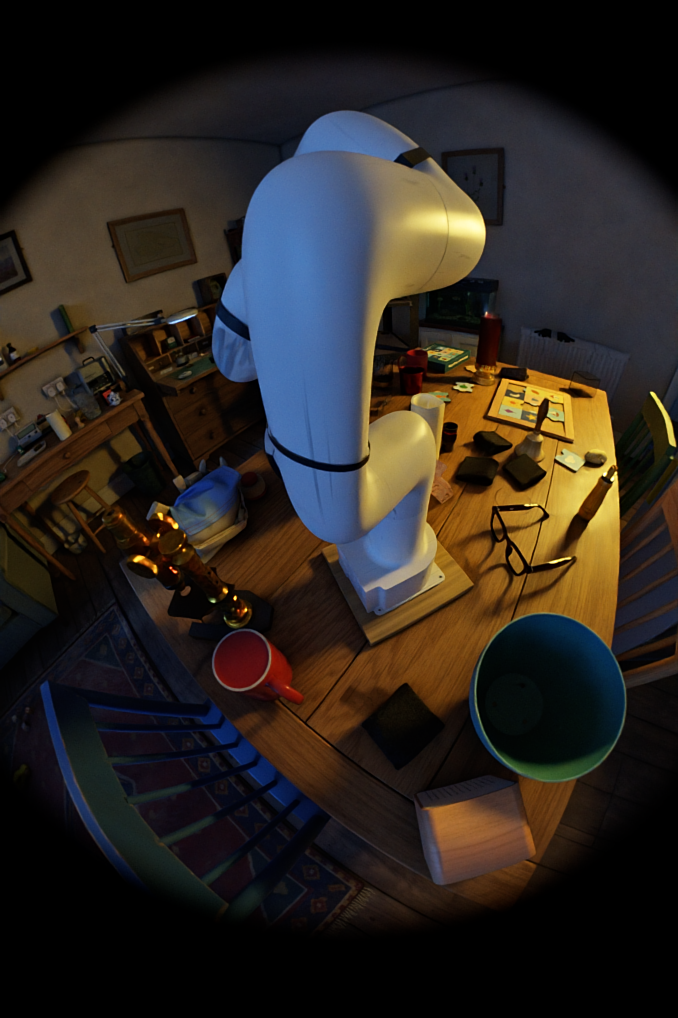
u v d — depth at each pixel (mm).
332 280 93
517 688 314
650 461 1605
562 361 1586
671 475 651
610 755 582
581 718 231
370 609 414
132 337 1430
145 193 1169
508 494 579
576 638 272
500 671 329
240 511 543
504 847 135
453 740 286
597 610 368
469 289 1531
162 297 1653
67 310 1189
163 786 668
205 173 1367
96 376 1366
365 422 149
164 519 310
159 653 1076
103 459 1759
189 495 527
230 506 522
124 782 652
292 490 207
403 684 345
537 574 438
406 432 264
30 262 874
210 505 500
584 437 700
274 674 311
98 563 1479
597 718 211
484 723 279
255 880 174
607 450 649
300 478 184
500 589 431
